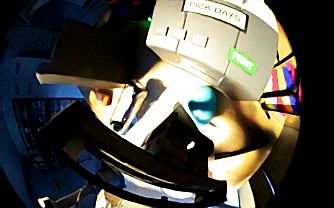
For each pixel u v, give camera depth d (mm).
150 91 230
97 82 186
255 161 80
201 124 122
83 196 200
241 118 117
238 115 122
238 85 64
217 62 72
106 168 402
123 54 214
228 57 60
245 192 70
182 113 85
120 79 214
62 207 84
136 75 253
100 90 360
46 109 1252
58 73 96
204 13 54
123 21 193
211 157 150
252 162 85
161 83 213
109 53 177
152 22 100
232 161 120
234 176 107
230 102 132
